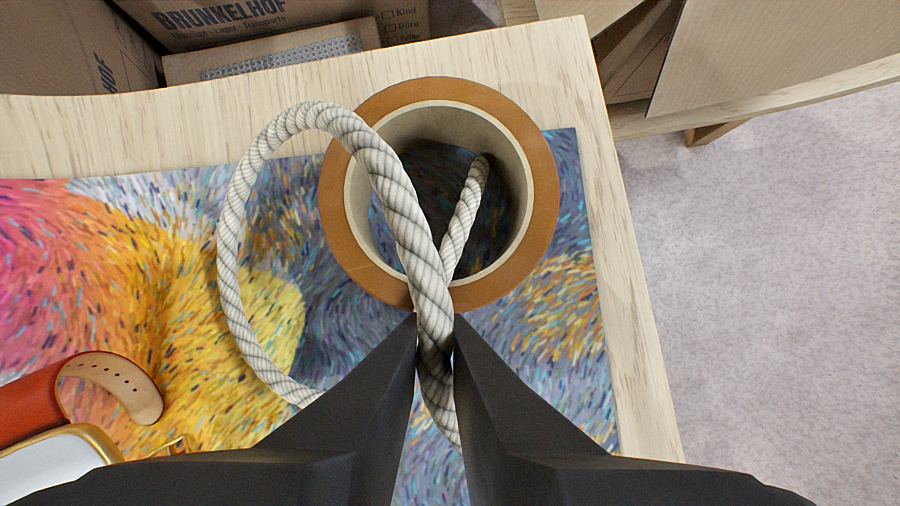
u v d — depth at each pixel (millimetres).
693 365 1033
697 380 1030
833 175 1078
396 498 229
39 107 247
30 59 553
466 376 98
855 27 486
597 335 238
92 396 232
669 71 472
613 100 668
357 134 124
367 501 78
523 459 61
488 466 81
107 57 700
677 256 1055
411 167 245
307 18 842
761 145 1082
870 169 1079
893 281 1057
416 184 244
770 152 1081
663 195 1068
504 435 74
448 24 1097
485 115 197
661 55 544
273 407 232
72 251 238
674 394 1027
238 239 240
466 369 98
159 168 245
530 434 74
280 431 73
